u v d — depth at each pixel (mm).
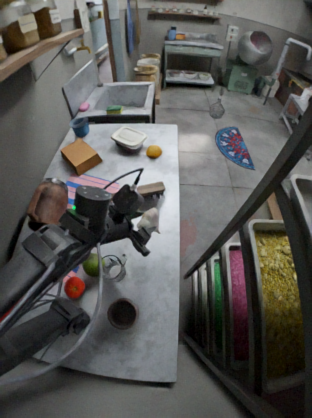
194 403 284
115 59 1834
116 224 340
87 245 266
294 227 233
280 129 2323
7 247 528
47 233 237
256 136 2169
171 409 262
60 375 354
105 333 428
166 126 899
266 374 240
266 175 288
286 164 236
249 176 1779
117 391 330
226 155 1927
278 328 313
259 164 1882
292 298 343
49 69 635
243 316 475
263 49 2114
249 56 2020
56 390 272
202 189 1677
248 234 439
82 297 478
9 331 211
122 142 746
